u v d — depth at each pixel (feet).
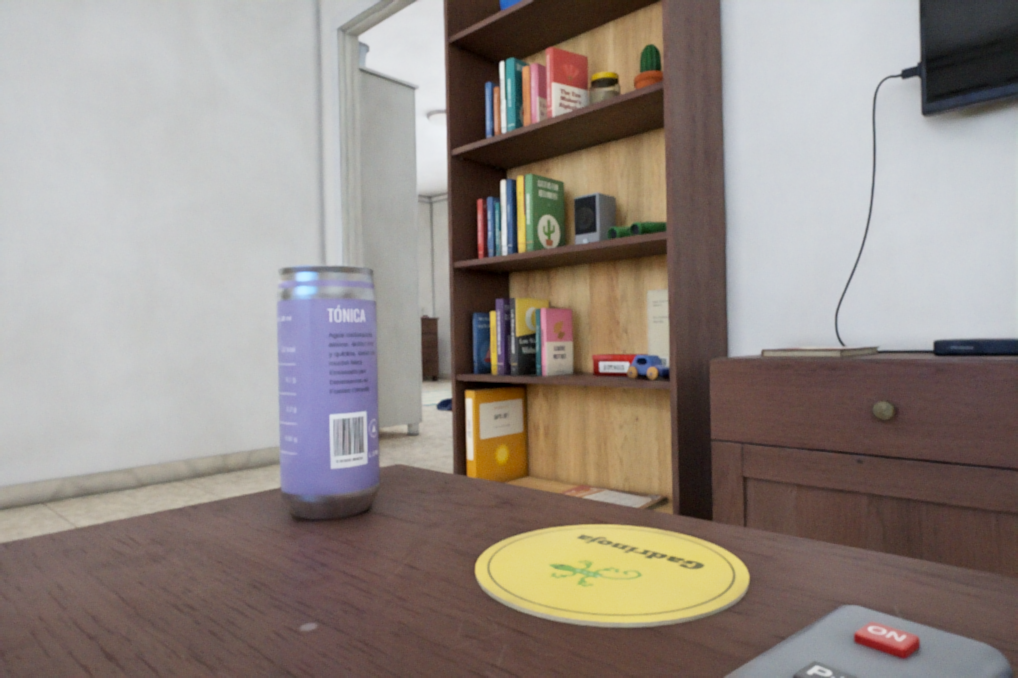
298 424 1.089
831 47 5.038
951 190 4.515
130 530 1.064
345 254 9.847
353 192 9.922
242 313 9.264
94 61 7.951
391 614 0.715
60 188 7.673
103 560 0.917
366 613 0.719
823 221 5.098
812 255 5.159
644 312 6.118
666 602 0.718
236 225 9.219
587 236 5.972
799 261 5.229
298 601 0.756
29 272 7.440
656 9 5.979
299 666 0.604
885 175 4.795
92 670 0.605
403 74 16.094
